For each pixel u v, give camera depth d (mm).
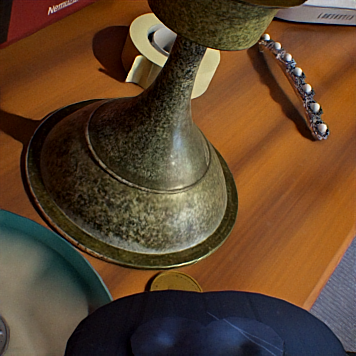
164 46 360
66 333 212
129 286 248
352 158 360
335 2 435
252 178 318
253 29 207
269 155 335
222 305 54
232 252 279
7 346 207
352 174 349
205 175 270
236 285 267
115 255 252
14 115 290
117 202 251
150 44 334
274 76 391
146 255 257
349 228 318
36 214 256
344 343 1240
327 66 422
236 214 292
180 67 235
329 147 359
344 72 425
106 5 379
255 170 323
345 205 329
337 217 320
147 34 339
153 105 248
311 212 316
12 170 267
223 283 265
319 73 412
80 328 50
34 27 314
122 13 380
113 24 368
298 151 347
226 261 274
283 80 391
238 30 204
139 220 253
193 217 264
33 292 219
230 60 386
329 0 431
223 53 388
